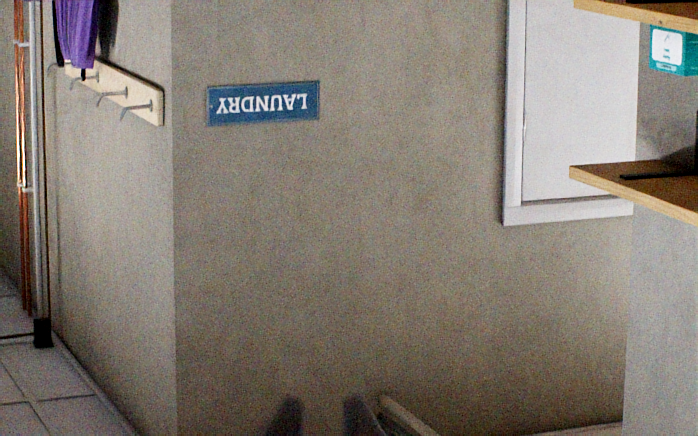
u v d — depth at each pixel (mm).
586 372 4960
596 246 4887
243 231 4486
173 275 4446
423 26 4555
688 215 2930
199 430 4553
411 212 4652
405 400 4761
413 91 4582
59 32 4995
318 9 4438
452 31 4589
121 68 4786
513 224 4758
